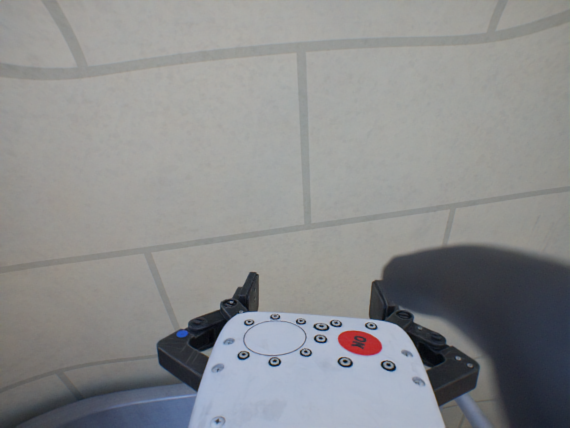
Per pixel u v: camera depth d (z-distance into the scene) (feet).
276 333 0.476
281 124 1.037
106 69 0.871
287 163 1.111
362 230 1.318
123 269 1.232
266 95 0.983
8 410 1.534
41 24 0.807
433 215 1.337
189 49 0.884
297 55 0.938
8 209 1.035
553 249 1.592
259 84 0.964
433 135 1.144
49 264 1.168
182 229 1.181
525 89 1.104
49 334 1.350
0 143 0.931
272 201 1.180
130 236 1.162
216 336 0.591
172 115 0.970
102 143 0.976
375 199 1.248
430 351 0.536
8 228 1.069
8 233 1.079
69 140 0.952
